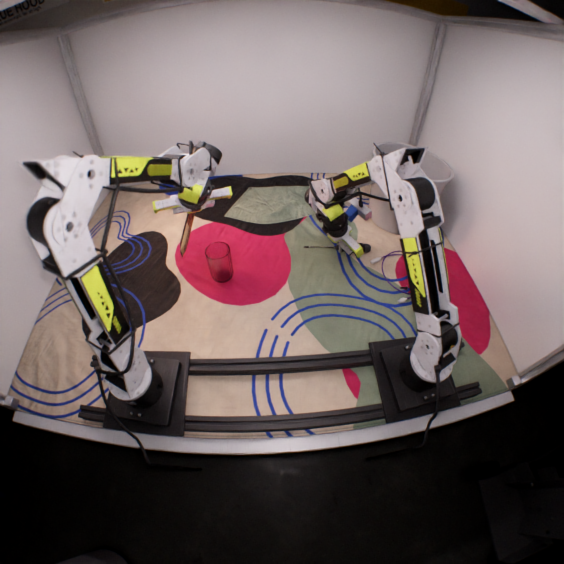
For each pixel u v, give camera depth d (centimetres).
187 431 47.7
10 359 49.4
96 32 58.0
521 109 45.9
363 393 54.3
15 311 53.5
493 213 64.2
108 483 95.8
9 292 51.7
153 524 86.4
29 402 46.1
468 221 76.3
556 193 41.6
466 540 78.4
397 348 55.8
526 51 38.4
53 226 21.3
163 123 90.3
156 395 46.1
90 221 92.6
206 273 75.6
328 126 98.1
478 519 84.2
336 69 80.1
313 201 67.5
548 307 46.2
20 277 56.2
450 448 111.7
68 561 53.1
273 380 56.3
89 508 85.2
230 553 81.4
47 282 68.2
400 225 41.8
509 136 52.4
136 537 80.7
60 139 69.0
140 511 89.5
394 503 96.3
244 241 84.4
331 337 63.4
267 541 86.3
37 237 22.1
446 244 86.7
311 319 66.6
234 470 108.5
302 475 107.9
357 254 69.4
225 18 63.6
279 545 85.1
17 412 43.9
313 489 103.3
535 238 49.6
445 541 80.1
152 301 68.7
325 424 47.4
